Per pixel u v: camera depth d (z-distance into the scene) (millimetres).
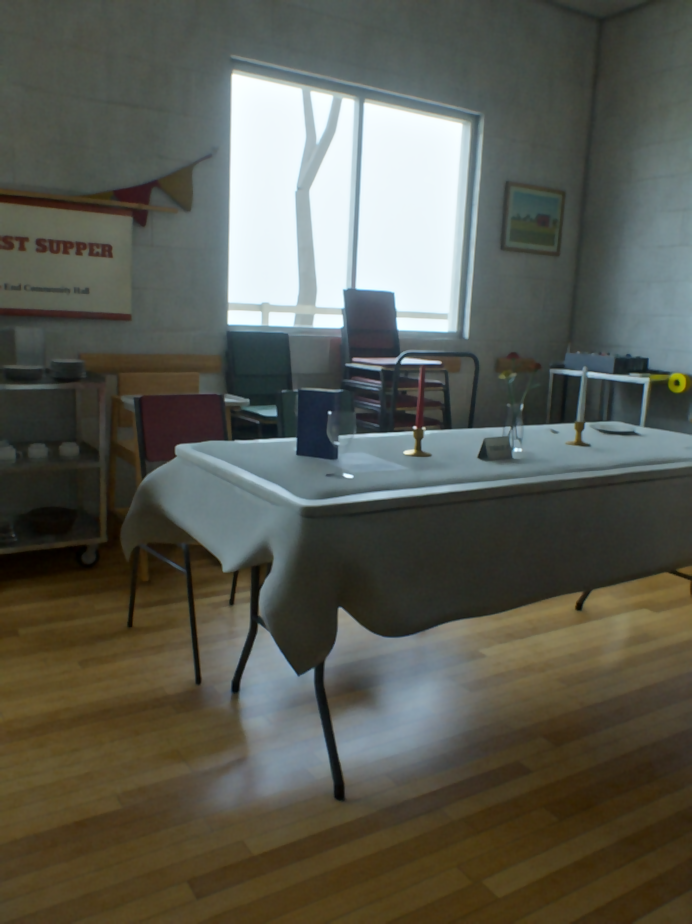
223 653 2573
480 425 4949
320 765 1961
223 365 3948
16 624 2728
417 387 3957
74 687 2301
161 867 1580
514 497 1852
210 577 3293
